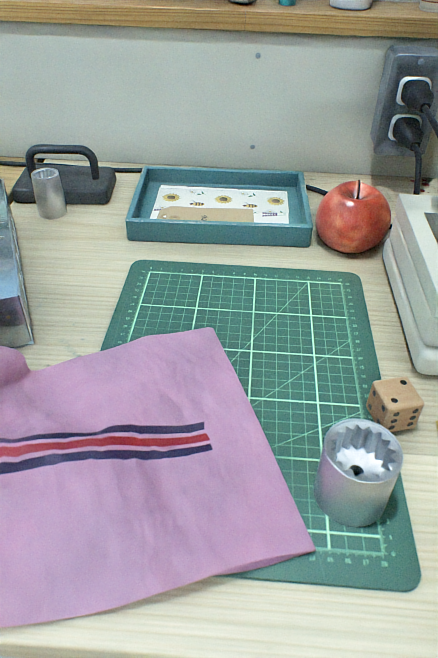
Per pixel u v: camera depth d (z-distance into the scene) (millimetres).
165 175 638
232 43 599
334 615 282
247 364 418
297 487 336
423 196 480
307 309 471
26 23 599
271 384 402
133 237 551
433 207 465
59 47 613
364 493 293
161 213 586
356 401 391
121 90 639
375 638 274
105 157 695
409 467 353
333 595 290
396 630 278
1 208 563
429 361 398
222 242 552
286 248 552
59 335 443
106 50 612
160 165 696
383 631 277
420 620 281
